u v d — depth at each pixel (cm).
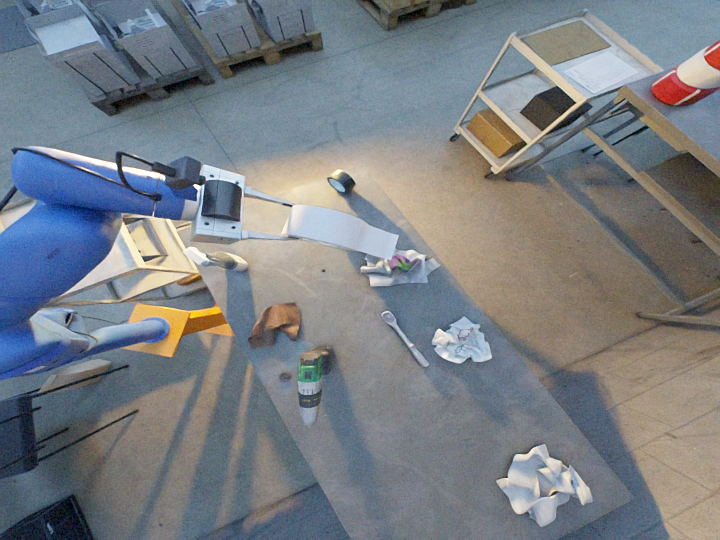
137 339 74.8
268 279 81.4
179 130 194.5
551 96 128.2
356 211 86.8
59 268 24.3
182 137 193.0
